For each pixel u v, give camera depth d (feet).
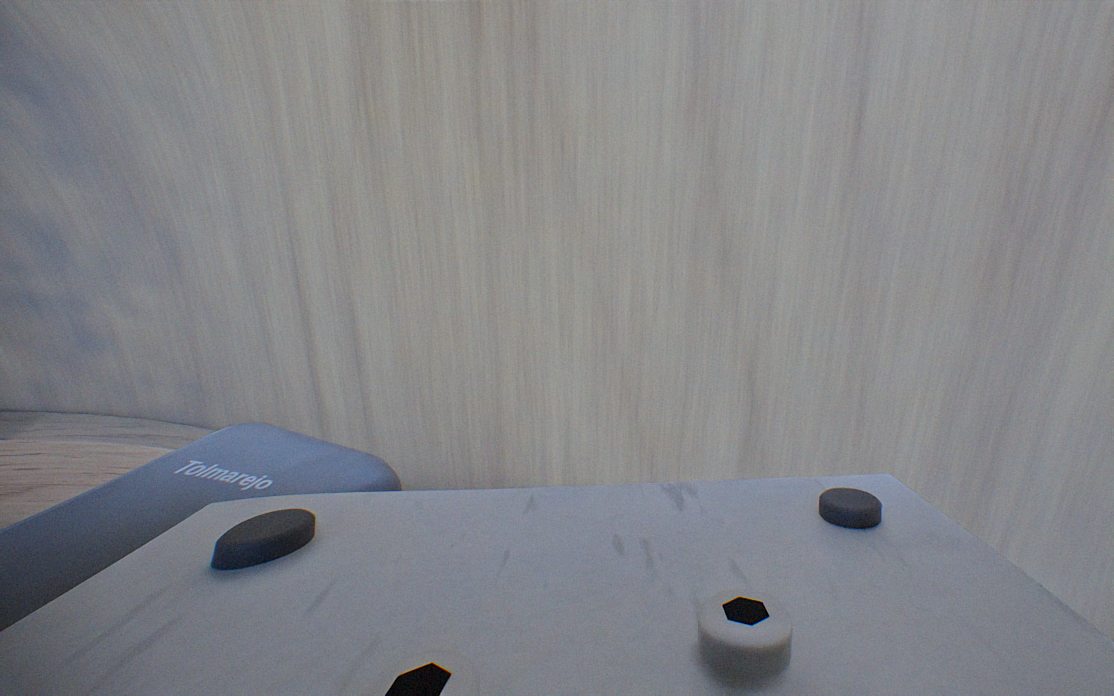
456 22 0.806
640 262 0.834
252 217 1.032
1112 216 0.646
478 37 0.804
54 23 1.002
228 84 0.957
